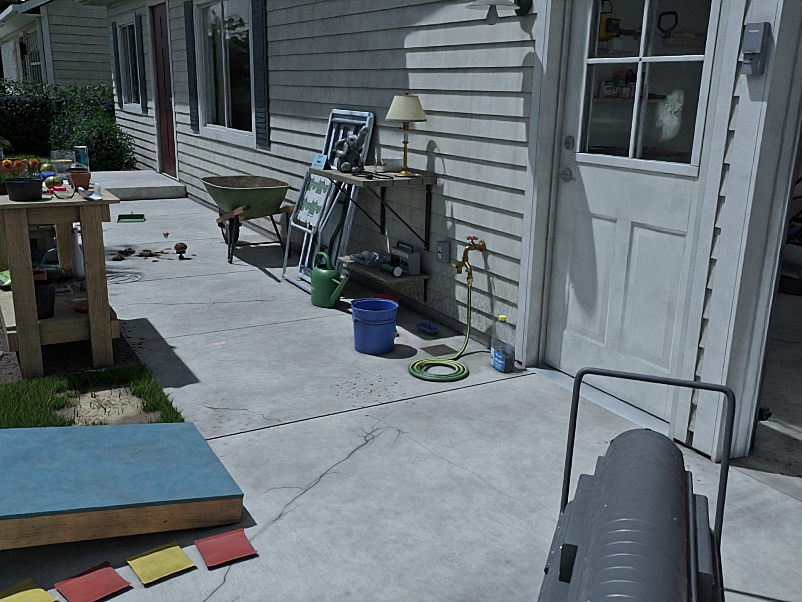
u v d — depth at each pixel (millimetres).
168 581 2182
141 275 5575
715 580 1814
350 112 5186
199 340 4204
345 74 5303
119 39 11650
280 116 6432
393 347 4115
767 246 2771
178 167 9520
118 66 11877
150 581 2163
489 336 4176
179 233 7145
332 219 5275
